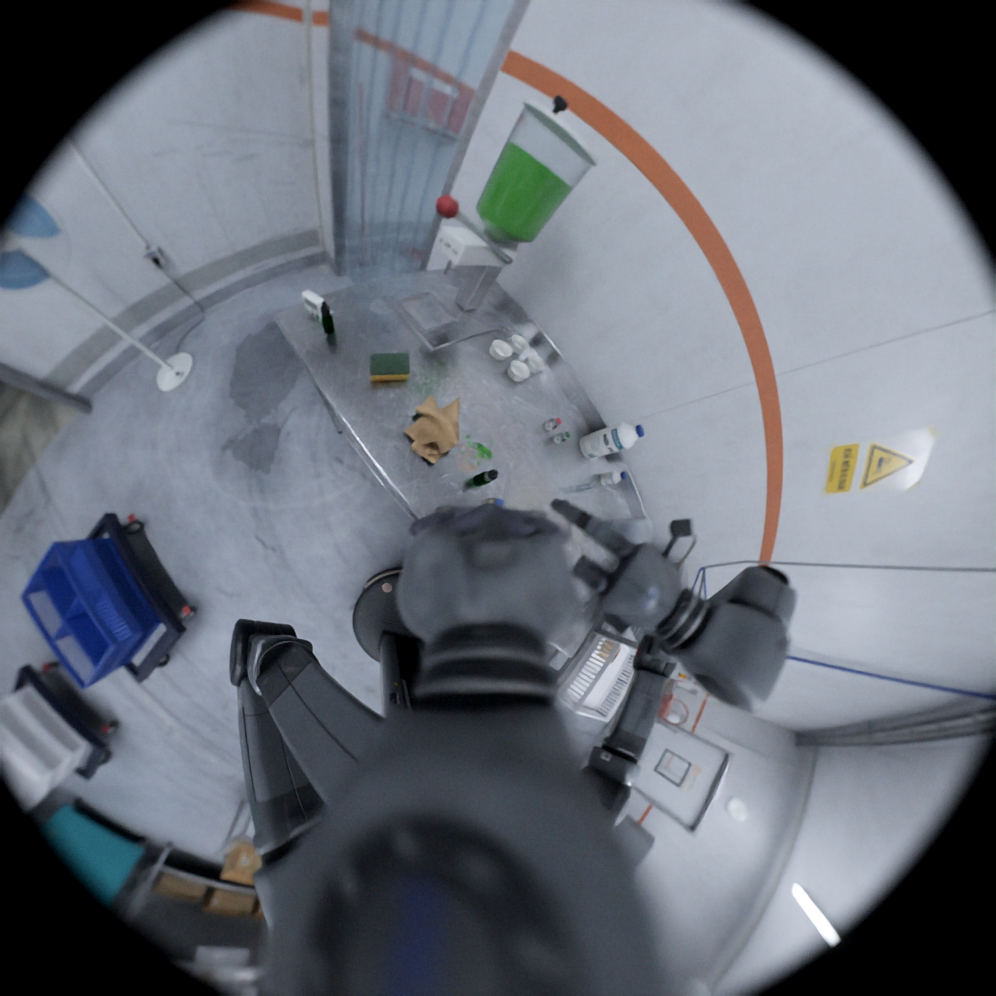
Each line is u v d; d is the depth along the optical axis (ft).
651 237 0.635
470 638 0.216
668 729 5.309
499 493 1.718
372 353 1.268
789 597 0.208
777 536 1.165
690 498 2.060
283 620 2.497
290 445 2.871
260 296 2.049
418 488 1.419
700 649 0.305
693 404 1.413
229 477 2.169
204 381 1.678
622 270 0.998
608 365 1.852
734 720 3.202
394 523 3.844
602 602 0.551
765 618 0.224
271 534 2.608
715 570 2.209
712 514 1.879
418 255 4.195
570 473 2.152
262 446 2.555
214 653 1.502
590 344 1.808
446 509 0.571
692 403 1.415
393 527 3.828
